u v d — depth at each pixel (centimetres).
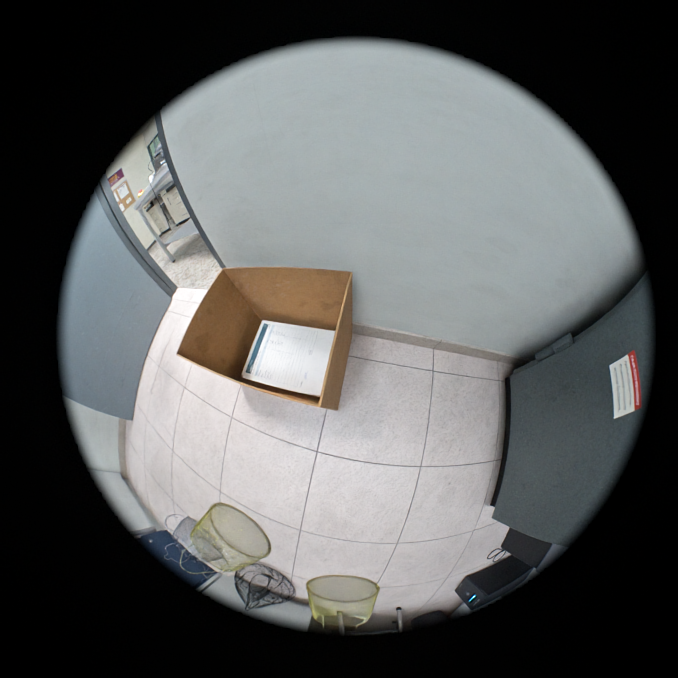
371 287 39.7
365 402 51.2
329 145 13.2
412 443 45.3
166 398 44.2
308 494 36.9
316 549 25.4
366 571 19.5
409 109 6.7
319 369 49.3
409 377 54.9
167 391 45.8
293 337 53.7
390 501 36.3
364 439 46.0
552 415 21.7
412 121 8.4
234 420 45.7
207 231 27.3
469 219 19.0
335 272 34.9
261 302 50.2
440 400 51.3
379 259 31.7
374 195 20.1
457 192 15.9
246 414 47.2
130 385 35.5
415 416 49.2
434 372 55.7
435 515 32.1
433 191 17.2
